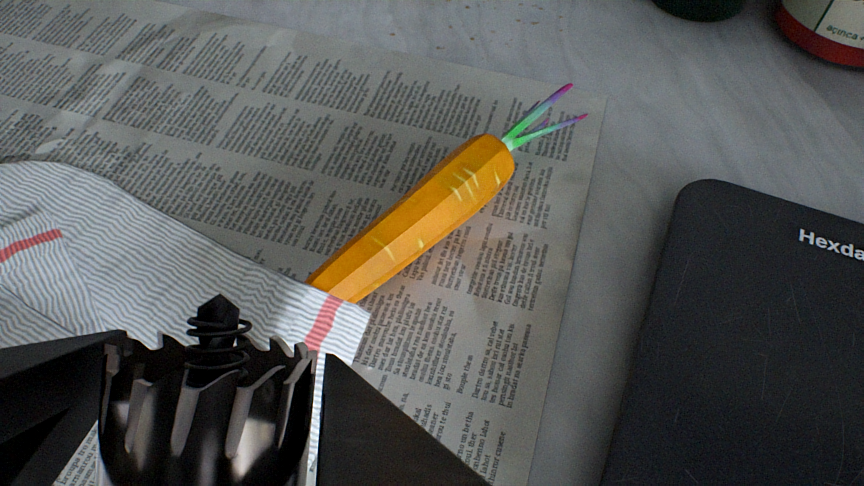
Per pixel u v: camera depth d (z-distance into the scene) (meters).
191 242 0.290
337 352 0.244
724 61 0.378
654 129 0.344
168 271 0.281
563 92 0.321
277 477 0.101
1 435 0.084
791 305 0.260
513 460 0.239
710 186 0.297
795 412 0.234
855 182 0.324
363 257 0.256
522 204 0.311
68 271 0.276
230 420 0.095
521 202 0.311
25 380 0.088
